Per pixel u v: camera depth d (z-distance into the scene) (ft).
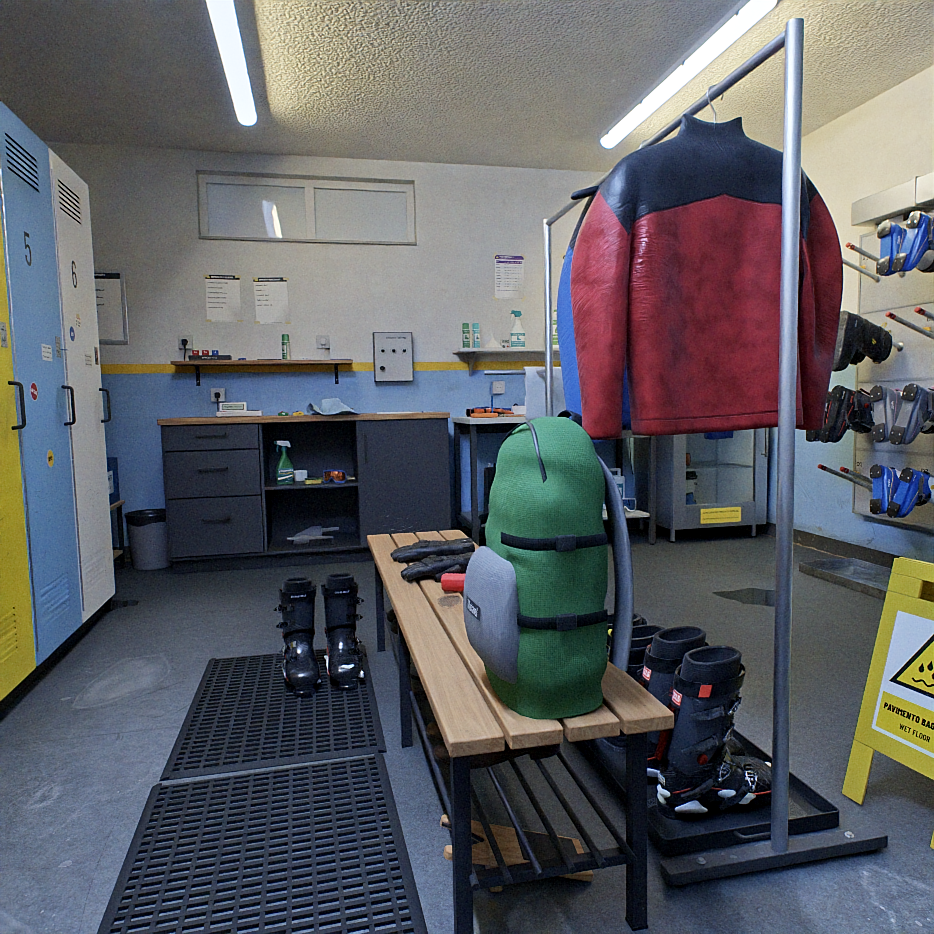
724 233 5.173
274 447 15.288
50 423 8.767
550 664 3.752
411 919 4.362
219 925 4.375
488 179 15.881
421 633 5.312
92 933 4.333
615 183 5.000
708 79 11.788
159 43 10.268
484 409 15.043
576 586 3.770
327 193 15.529
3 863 5.022
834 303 5.498
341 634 8.217
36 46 10.292
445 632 5.520
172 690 8.024
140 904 4.548
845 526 13.765
